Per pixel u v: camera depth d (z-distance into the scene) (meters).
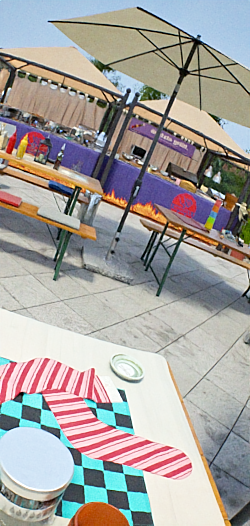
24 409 0.606
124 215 3.656
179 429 0.728
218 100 4.002
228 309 4.292
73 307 2.725
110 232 5.228
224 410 2.240
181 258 5.635
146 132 9.555
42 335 0.847
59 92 8.825
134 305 3.247
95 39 3.303
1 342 0.755
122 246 4.841
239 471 1.697
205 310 3.914
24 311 2.362
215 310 4.054
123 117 9.395
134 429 0.684
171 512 0.505
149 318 3.128
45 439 0.407
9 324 0.820
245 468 1.734
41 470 0.358
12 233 3.554
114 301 3.145
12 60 7.043
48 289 2.823
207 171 7.818
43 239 3.786
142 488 0.539
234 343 3.417
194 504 0.534
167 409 0.783
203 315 3.746
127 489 0.526
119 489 0.520
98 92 8.731
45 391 0.676
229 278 5.818
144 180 7.295
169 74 3.966
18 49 6.085
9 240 3.354
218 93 3.847
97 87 6.305
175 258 5.462
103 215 6.058
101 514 0.397
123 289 3.480
